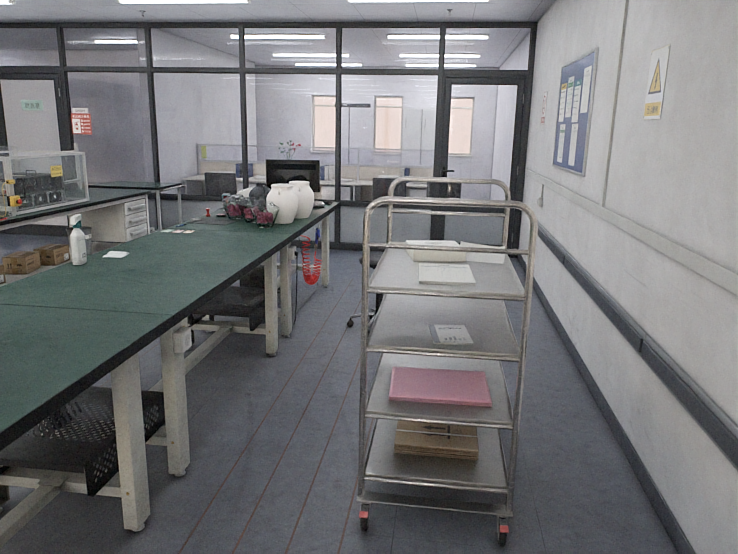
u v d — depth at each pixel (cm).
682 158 234.9
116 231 597.7
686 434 218.1
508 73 672.1
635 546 221.5
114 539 219.4
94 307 230.6
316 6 597.8
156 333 210.7
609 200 335.4
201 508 238.2
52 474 224.5
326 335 438.7
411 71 685.6
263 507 239.6
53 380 164.9
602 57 367.3
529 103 676.5
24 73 752.6
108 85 1002.4
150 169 763.8
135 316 220.9
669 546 221.9
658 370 240.6
